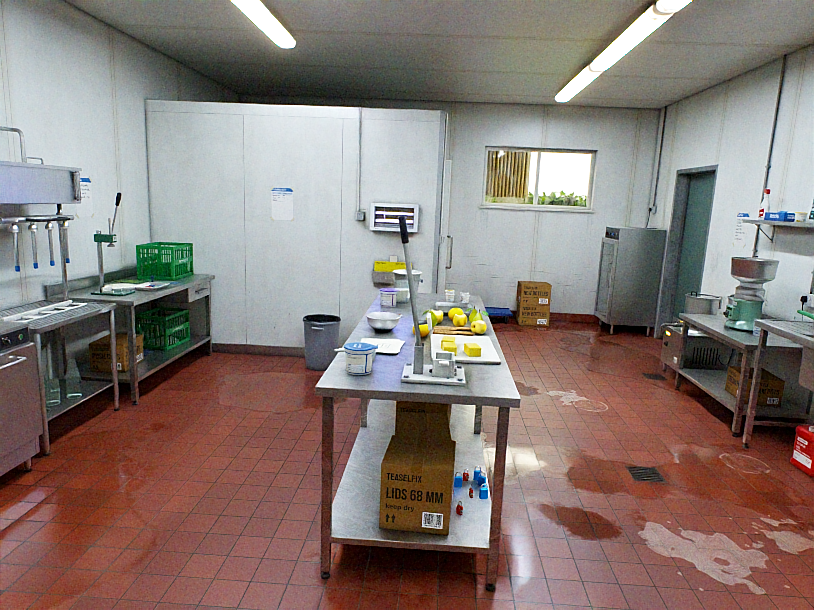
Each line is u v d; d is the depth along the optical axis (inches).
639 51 186.92
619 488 128.60
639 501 123.25
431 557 100.77
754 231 197.13
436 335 119.72
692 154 249.73
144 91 206.30
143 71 204.93
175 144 209.00
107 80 183.60
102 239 163.51
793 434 164.94
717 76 216.44
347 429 154.73
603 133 293.50
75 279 170.60
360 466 116.92
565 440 153.72
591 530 111.37
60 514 108.99
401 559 99.84
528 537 108.11
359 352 91.63
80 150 171.84
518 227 304.78
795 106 177.57
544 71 220.49
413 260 212.41
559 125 293.90
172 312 221.23
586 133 293.94
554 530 110.82
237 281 217.51
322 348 203.45
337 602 88.57
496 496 89.42
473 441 131.56
